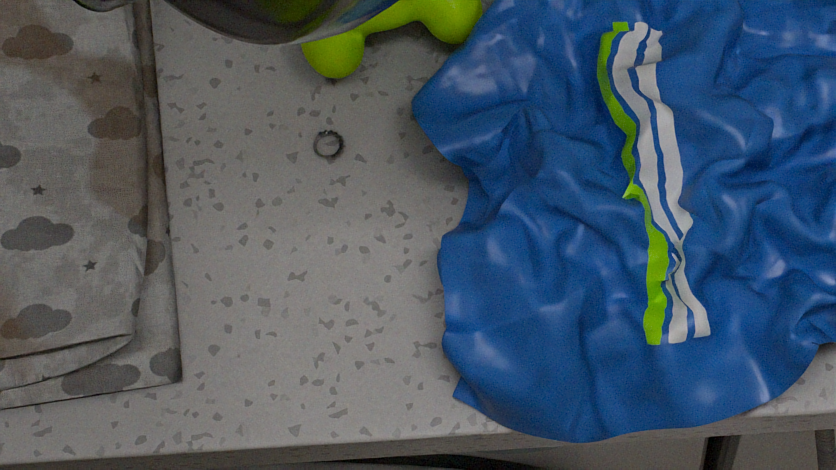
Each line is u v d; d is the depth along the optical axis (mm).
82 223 726
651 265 707
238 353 722
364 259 734
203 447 711
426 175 744
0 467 713
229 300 728
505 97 735
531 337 695
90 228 725
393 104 753
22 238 724
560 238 707
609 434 714
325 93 753
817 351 728
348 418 715
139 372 715
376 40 761
